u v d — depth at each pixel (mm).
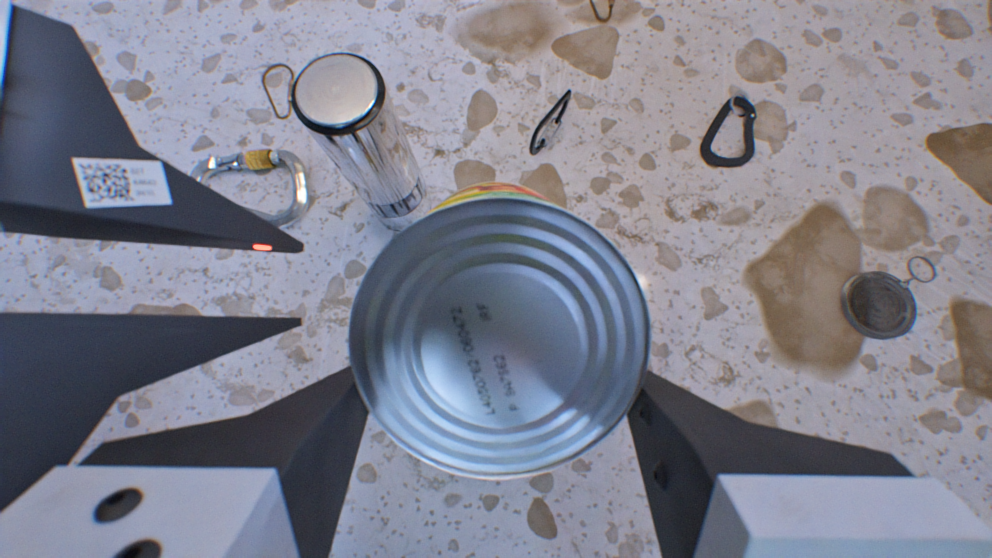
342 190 413
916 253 394
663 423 98
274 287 393
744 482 73
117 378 89
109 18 459
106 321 88
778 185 410
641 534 345
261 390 372
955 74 435
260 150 405
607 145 421
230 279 395
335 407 100
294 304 389
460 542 345
